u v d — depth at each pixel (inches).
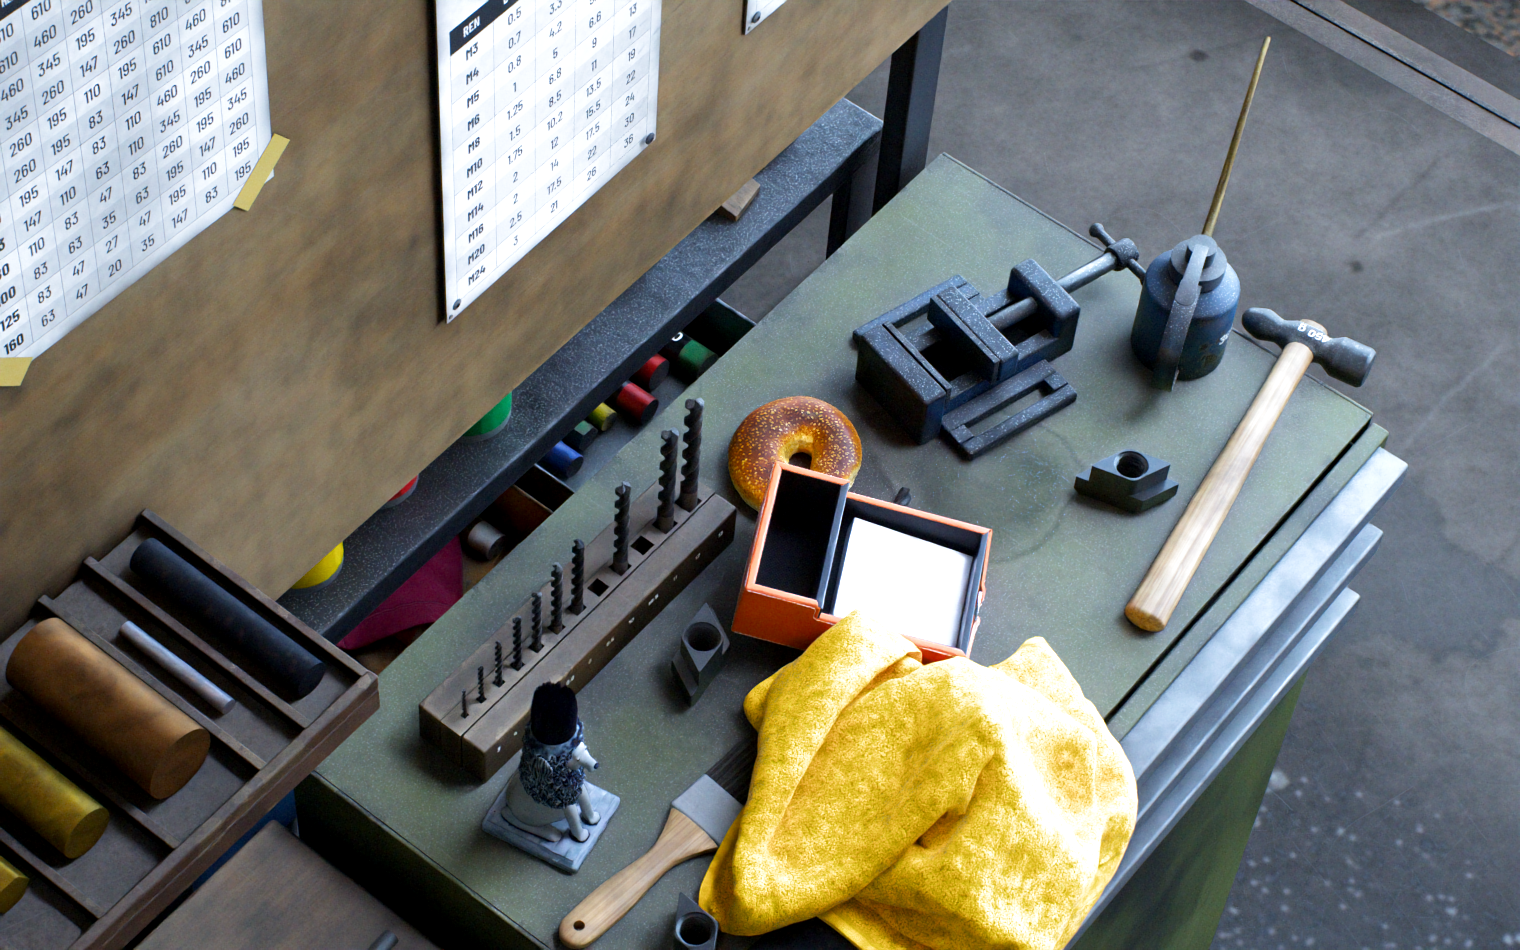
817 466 88.92
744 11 81.43
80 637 66.77
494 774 83.18
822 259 139.52
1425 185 144.42
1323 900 121.06
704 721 84.57
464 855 81.63
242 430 72.01
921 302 93.48
